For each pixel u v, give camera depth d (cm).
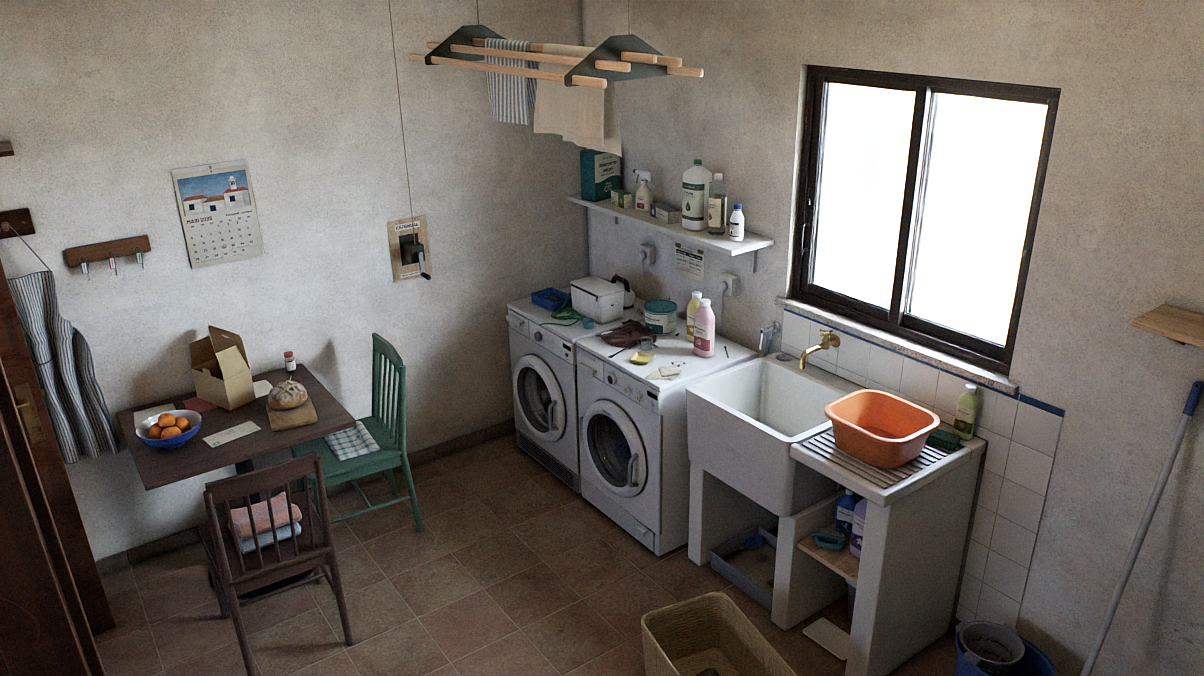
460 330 443.9
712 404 327.1
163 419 323.9
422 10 379.6
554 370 410.5
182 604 356.8
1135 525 259.2
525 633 336.3
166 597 361.1
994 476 296.1
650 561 375.2
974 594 315.4
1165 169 228.4
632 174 425.2
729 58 351.4
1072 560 279.6
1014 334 281.3
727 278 379.9
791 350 363.4
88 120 319.6
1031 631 299.2
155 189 340.4
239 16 338.1
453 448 463.7
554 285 469.5
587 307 408.9
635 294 448.7
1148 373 245.2
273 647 332.5
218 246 360.6
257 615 349.6
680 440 359.5
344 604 326.3
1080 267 254.1
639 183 422.3
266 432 337.6
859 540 303.8
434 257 421.9
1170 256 232.7
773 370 358.3
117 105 323.5
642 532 375.8
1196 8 213.0
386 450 380.2
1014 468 288.8
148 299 351.9
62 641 127.9
